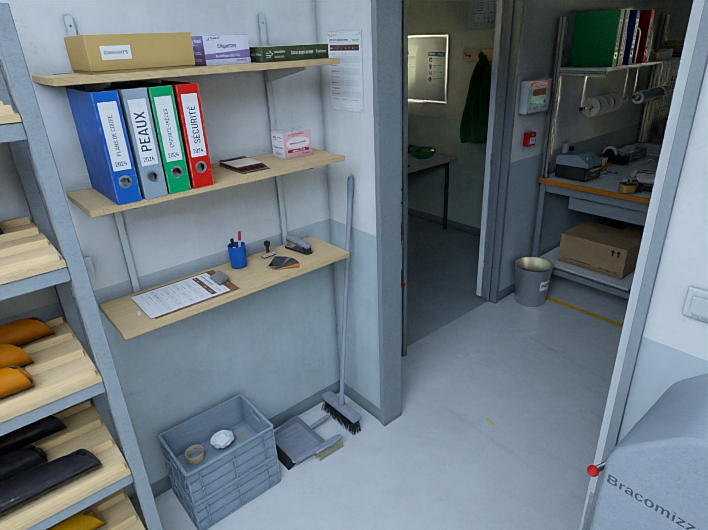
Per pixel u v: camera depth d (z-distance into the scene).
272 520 2.099
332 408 2.655
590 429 2.506
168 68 1.486
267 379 2.459
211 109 1.875
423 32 4.716
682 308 1.295
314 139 2.220
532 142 3.309
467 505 2.130
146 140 1.466
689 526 0.854
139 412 2.053
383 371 2.432
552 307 3.619
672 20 4.273
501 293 3.728
